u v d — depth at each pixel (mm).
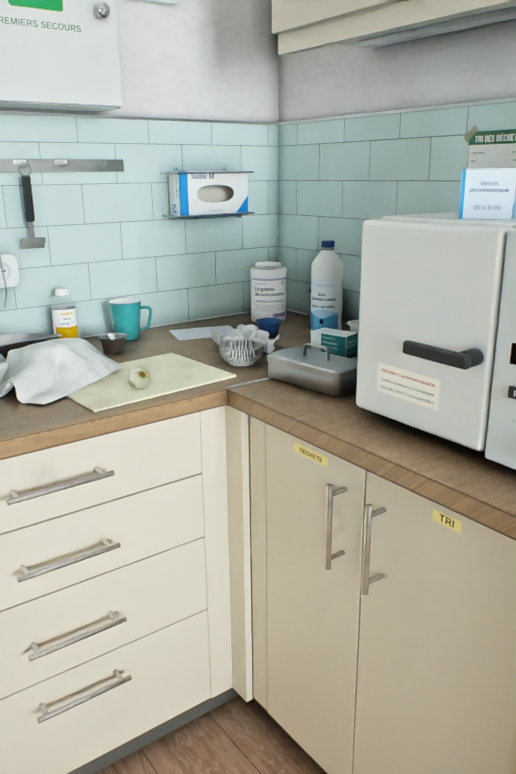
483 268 918
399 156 1658
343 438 1100
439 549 1023
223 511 1496
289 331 1850
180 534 1437
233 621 1581
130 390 1342
